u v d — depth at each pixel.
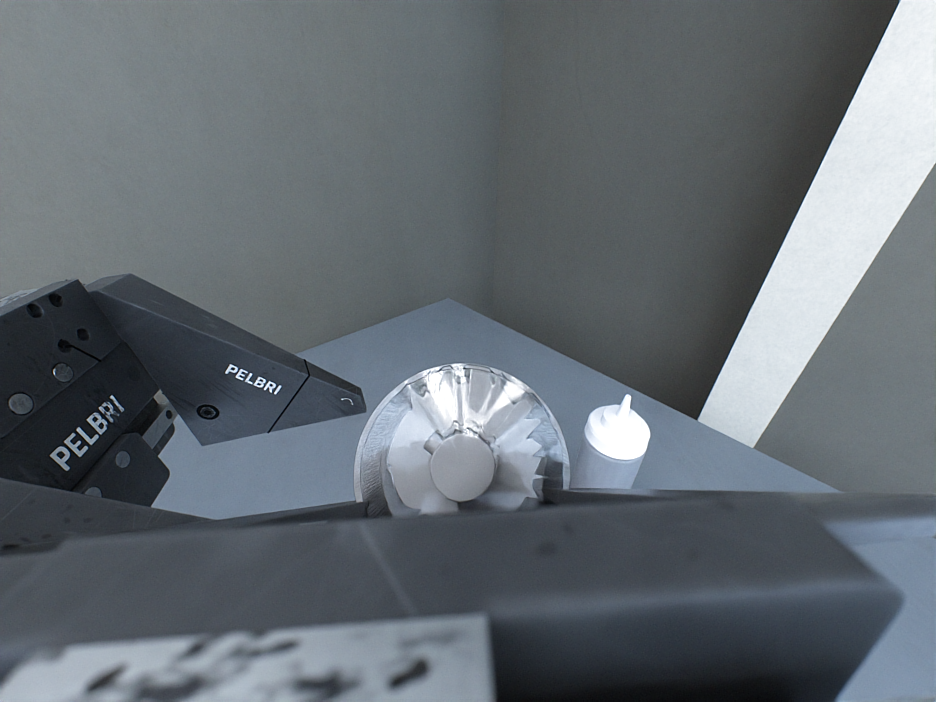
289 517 0.055
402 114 0.950
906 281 0.562
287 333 0.963
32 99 0.540
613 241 1.089
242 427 0.161
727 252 0.901
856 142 0.541
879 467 0.677
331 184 0.893
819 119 0.709
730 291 0.929
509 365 0.787
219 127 0.703
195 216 0.730
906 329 0.582
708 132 0.834
